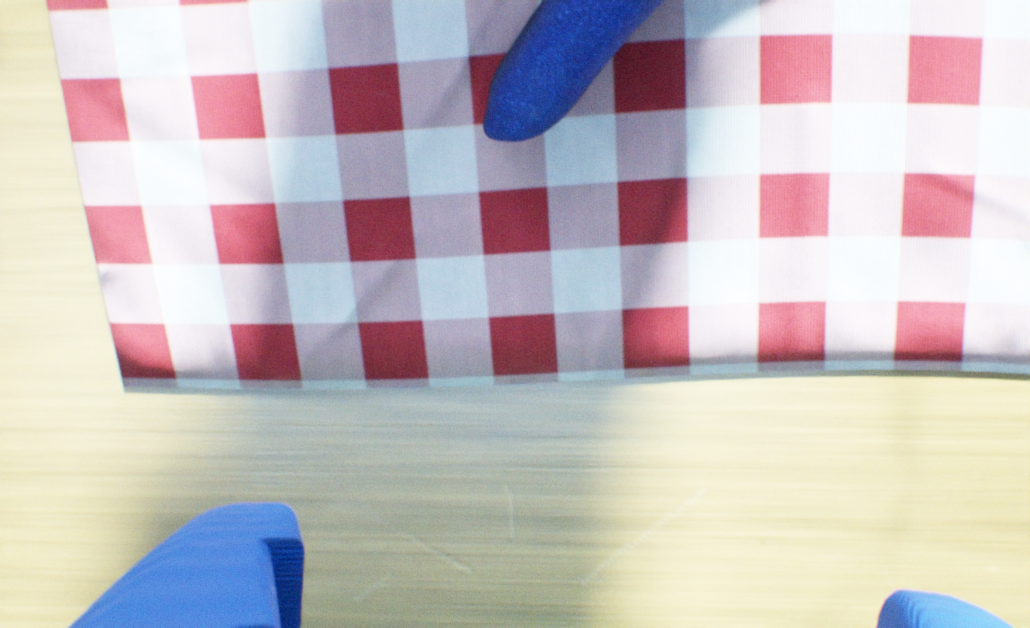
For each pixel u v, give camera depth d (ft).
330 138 0.593
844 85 0.569
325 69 0.582
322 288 0.621
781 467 0.641
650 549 0.663
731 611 0.673
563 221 0.600
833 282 0.602
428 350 0.628
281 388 0.641
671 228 0.598
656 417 0.636
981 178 0.579
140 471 0.668
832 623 0.672
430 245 0.609
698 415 0.634
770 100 0.573
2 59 0.594
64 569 0.693
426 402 0.642
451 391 0.639
